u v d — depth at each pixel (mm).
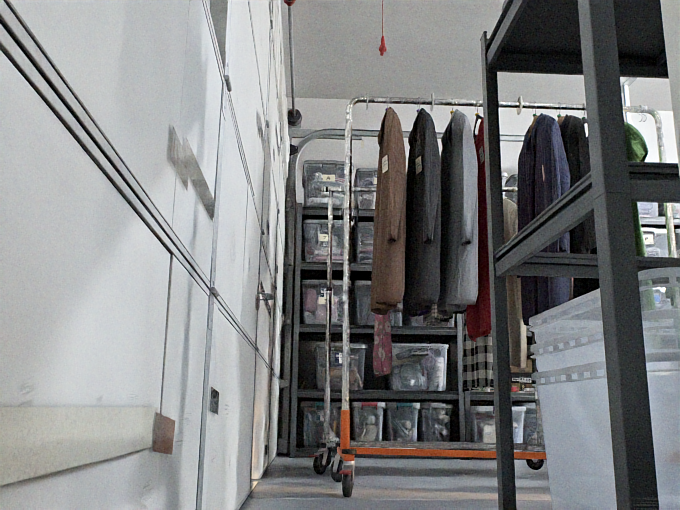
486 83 1612
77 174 560
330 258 3887
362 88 5809
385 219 2822
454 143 2960
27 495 472
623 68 1675
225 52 1431
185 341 1068
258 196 2439
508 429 1460
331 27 4897
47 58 485
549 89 5779
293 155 5375
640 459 864
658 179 975
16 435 441
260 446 2928
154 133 816
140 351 790
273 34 3056
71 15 526
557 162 2789
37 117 475
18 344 451
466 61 5341
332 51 5222
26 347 464
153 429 840
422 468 3825
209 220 1281
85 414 578
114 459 683
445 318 3962
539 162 3005
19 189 448
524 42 1605
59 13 501
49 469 499
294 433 4611
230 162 1579
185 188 1025
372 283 3033
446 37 5005
